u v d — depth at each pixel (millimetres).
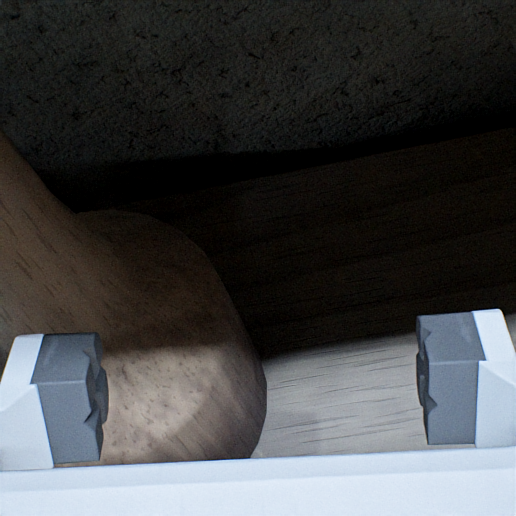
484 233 395
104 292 285
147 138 418
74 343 197
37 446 191
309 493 147
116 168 434
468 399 189
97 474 154
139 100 396
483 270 390
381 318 390
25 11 348
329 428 377
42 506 149
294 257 407
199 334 309
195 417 311
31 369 191
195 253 325
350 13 366
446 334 192
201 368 308
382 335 387
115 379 295
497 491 145
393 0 362
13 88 382
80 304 278
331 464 153
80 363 192
